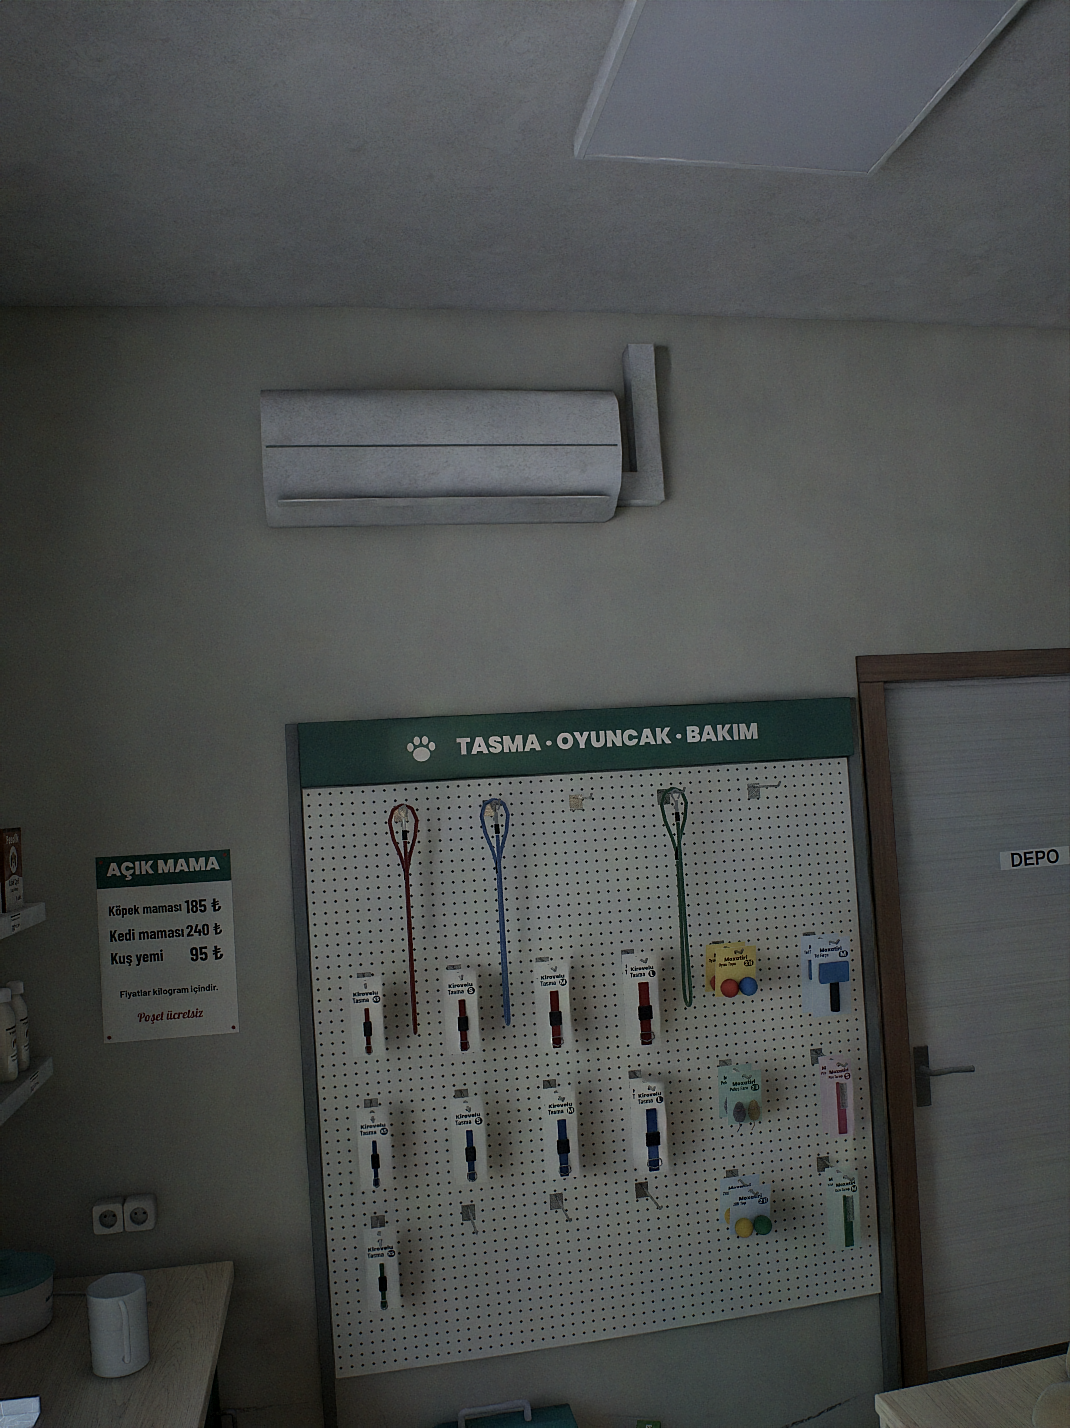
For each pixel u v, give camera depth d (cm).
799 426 283.8
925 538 288.1
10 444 247.4
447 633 262.8
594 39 170.9
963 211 232.2
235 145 193.6
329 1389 240.9
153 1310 217.4
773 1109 265.7
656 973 250.1
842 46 168.9
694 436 278.2
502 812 258.8
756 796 270.4
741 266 254.4
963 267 259.7
